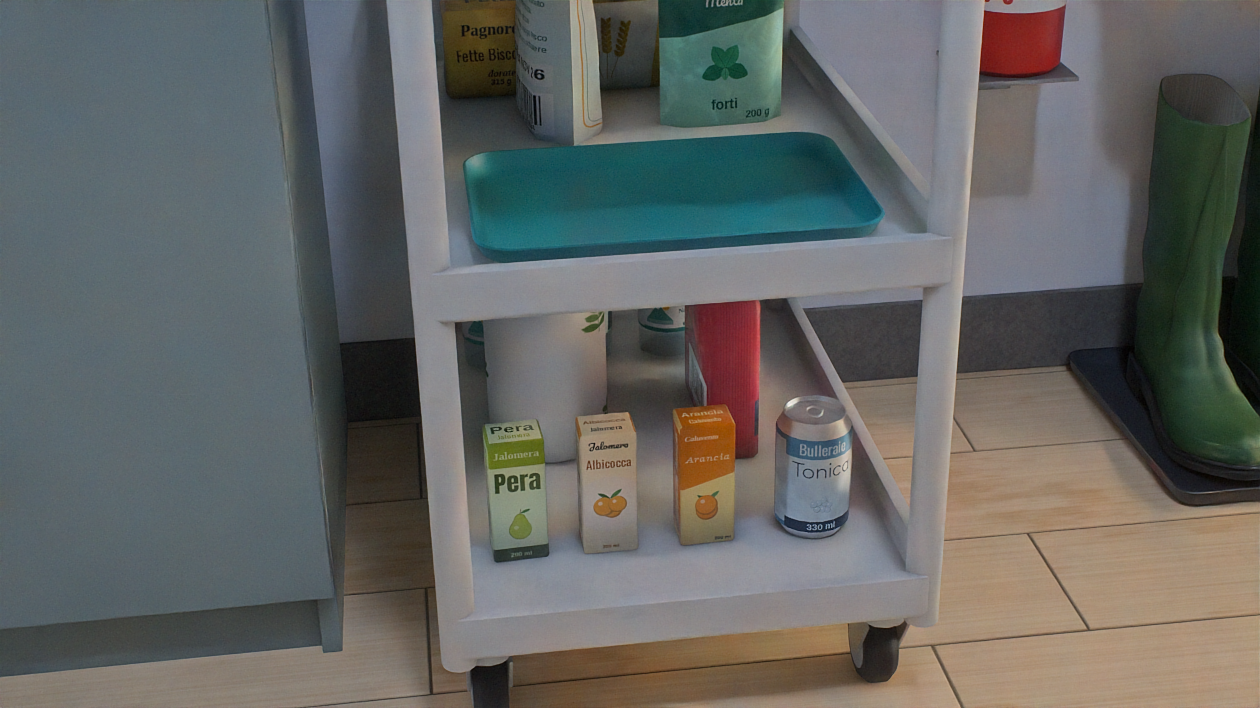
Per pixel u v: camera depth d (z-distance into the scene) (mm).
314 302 1571
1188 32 1918
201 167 1349
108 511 1472
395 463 1899
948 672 1547
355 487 1854
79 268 1373
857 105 1563
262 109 1335
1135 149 1973
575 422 1476
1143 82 1938
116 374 1417
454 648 1391
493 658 1431
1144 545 1726
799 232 1312
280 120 1362
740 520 1545
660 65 1568
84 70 1304
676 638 1416
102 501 1467
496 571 1479
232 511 1488
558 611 1387
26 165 1330
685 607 1402
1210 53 1933
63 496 1460
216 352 1420
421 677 1554
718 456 1473
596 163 1487
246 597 1528
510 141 1560
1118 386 2021
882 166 1472
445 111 1639
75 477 1454
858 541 1510
